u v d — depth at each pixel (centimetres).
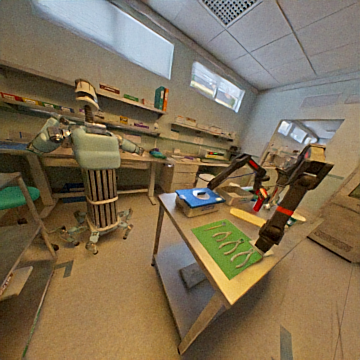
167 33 171.1
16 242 68.1
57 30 129.0
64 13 127.0
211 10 138.6
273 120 274.9
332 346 94.5
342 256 190.0
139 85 183.8
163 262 109.3
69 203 182.9
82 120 172.1
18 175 65.1
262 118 294.0
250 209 95.2
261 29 148.2
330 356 89.3
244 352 82.9
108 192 108.4
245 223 75.8
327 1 110.4
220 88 249.5
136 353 74.0
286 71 210.8
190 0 133.5
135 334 80.7
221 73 234.7
